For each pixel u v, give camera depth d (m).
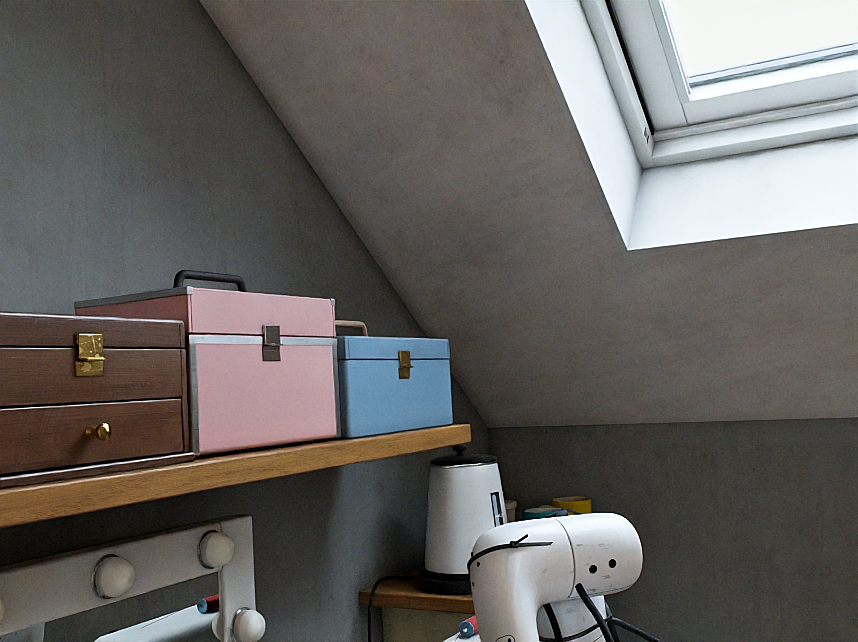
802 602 1.797
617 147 1.563
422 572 1.658
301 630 1.481
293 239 1.544
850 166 1.475
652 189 1.638
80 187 1.167
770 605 1.825
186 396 0.981
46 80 1.135
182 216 1.321
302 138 1.558
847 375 1.674
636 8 1.499
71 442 0.846
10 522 0.763
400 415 1.362
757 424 1.847
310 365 1.186
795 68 1.548
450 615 1.619
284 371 1.140
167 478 0.918
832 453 1.779
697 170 1.620
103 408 0.881
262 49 1.431
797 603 1.801
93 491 0.839
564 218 1.548
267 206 1.491
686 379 1.803
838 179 1.468
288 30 1.389
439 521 1.595
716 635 1.873
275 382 1.124
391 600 1.592
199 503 1.305
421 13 1.307
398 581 1.691
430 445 1.381
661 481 1.935
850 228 1.410
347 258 1.680
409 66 1.384
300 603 1.484
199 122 1.367
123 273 1.218
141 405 0.924
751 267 1.526
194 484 0.950
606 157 1.506
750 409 1.826
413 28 1.330
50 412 0.828
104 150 1.206
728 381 1.775
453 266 1.717
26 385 0.808
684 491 1.912
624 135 1.604
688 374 1.789
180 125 1.332
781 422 1.825
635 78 1.594
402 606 1.581
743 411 1.837
